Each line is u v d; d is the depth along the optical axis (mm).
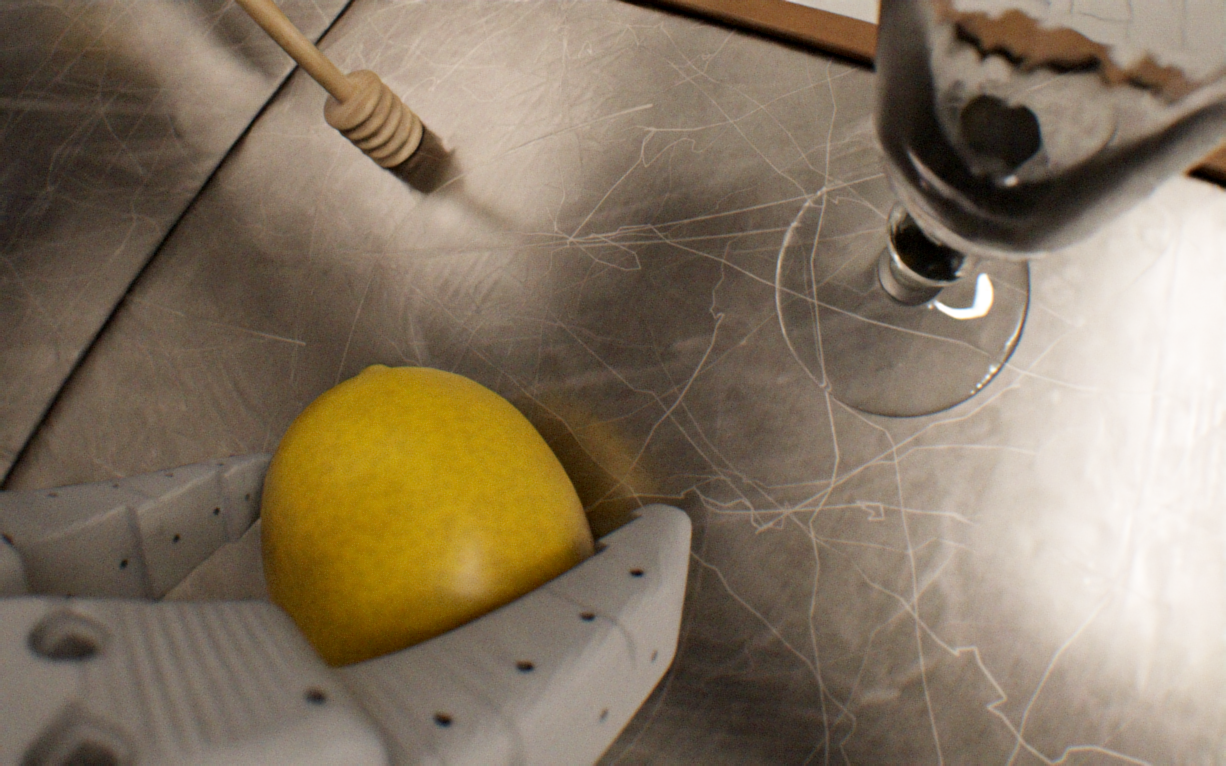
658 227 116
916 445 65
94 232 168
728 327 96
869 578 54
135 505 52
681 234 113
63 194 158
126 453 133
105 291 173
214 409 132
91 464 134
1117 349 53
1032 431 55
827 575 58
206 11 187
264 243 168
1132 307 55
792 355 86
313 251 156
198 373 144
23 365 149
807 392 81
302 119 200
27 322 150
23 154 145
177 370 148
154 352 157
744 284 100
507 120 156
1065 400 54
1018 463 53
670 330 101
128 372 156
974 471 56
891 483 63
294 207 172
